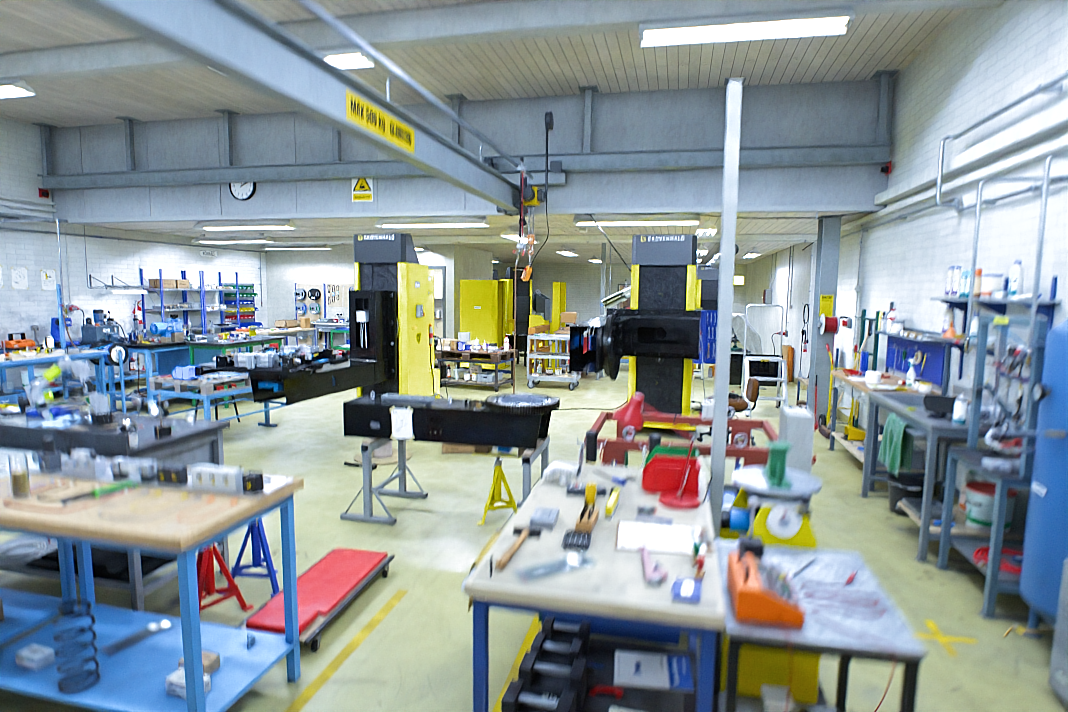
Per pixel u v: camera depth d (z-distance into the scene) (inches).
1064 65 138.24
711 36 185.80
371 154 307.48
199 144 328.59
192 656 78.05
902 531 167.89
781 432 112.42
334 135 302.36
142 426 129.10
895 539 162.34
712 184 273.47
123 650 96.24
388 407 169.79
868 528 169.91
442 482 206.28
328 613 115.25
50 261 355.13
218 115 322.47
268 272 545.10
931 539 148.11
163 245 434.64
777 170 266.93
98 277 385.87
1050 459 104.80
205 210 332.00
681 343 266.20
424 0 191.26
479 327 486.37
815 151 256.96
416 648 110.55
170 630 102.27
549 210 290.12
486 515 176.69
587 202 286.45
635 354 272.41
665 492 102.76
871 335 273.51
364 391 292.06
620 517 92.10
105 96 290.11
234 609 122.70
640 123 277.48
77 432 112.30
